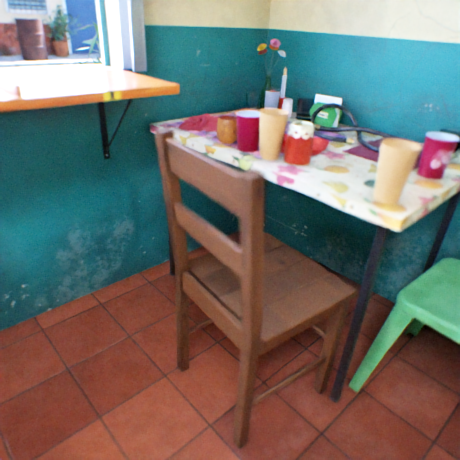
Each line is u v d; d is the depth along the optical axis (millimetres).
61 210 1482
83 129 1413
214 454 1124
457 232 1472
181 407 1253
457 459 1145
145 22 1411
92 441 1141
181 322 1254
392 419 1252
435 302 1119
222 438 1168
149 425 1193
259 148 1297
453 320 1054
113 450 1120
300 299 1071
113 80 1182
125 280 1830
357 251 1841
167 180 983
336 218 1874
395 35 1423
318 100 1600
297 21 1706
